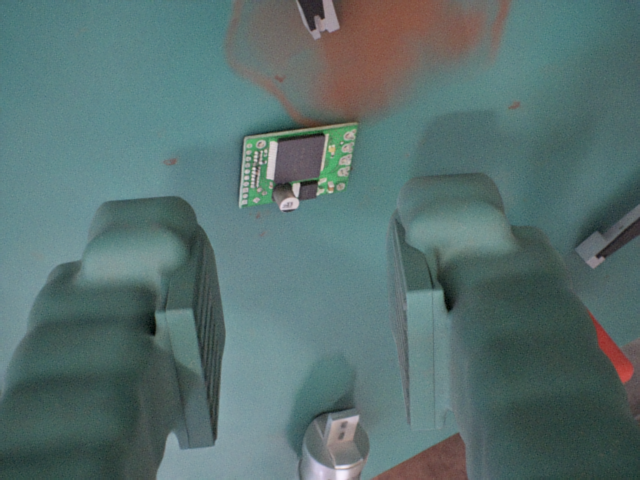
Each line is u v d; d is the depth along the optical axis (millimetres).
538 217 372
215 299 225
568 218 381
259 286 334
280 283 338
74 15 237
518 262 203
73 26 239
